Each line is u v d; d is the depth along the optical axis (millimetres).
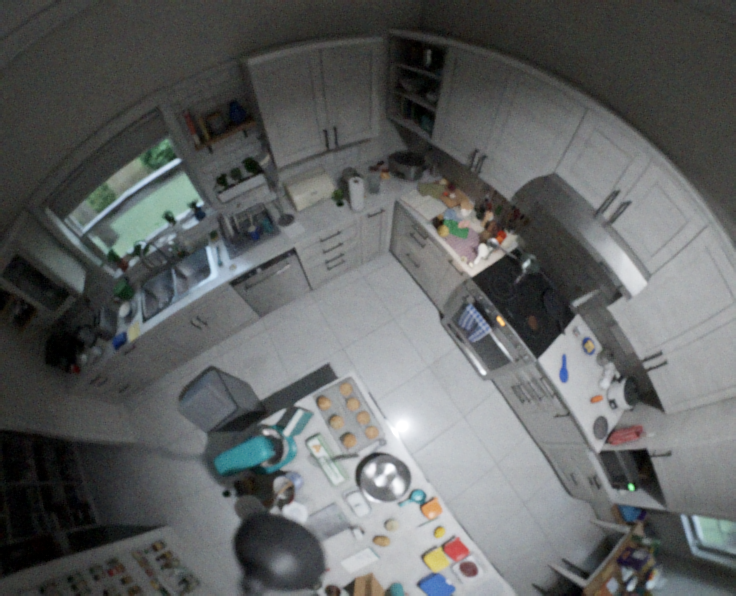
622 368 1299
